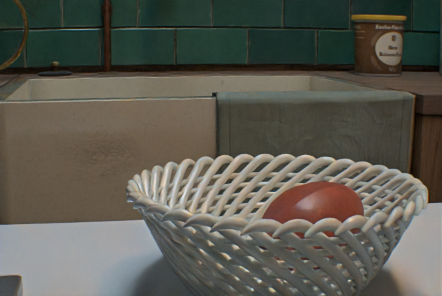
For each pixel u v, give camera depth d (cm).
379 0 146.0
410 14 148.0
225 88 129.3
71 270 46.9
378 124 90.6
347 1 144.6
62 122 82.7
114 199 85.7
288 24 142.7
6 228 56.7
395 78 125.5
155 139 85.4
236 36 140.8
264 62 143.0
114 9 134.9
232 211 50.4
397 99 90.3
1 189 82.8
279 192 51.3
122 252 51.2
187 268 38.7
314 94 88.6
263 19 141.5
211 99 86.0
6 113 81.1
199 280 38.6
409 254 50.5
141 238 54.8
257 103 86.5
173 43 138.4
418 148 95.1
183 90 127.7
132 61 137.3
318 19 143.9
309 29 144.0
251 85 130.2
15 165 82.3
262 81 130.6
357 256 36.8
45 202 83.9
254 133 87.2
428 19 149.2
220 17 139.6
